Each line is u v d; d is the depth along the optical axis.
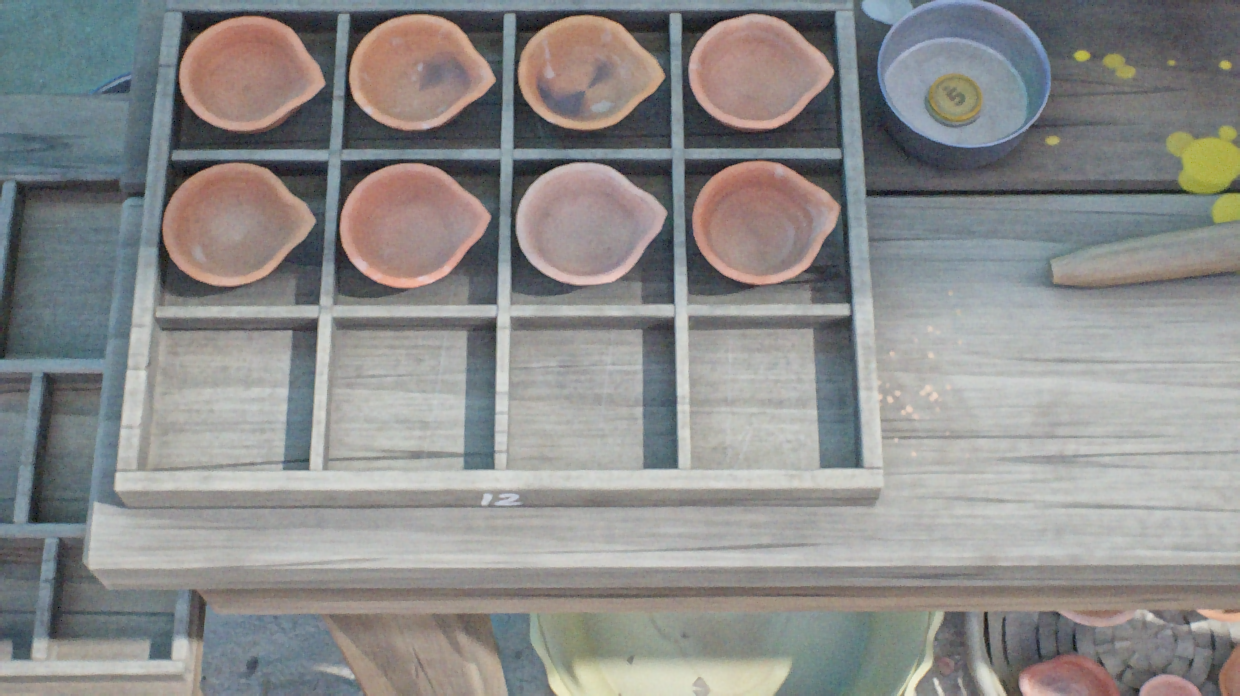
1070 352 0.762
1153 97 0.809
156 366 0.748
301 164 0.775
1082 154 0.798
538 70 0.789
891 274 0.775
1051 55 0.817
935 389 0.755
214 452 0.736
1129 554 0.728
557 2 0.798
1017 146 0.799
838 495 0.722
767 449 0.738
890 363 0.759
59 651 1.046
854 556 0.728
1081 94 0.809
